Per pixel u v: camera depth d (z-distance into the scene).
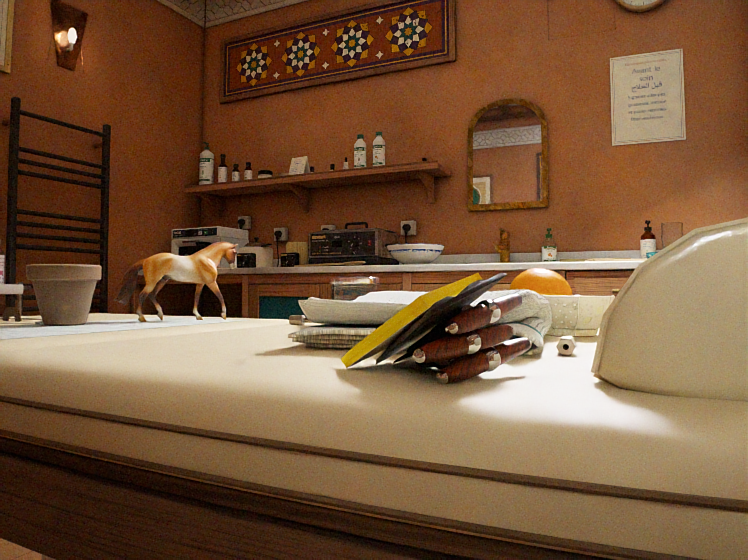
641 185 2.379
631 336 0.337
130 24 2.929
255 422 0.341
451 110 2.753
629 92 2.399
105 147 2.693
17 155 2.282
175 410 0.369
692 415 0.268
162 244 3.151
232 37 3.327
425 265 2.215
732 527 0.230
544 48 2.564
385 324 0.397
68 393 0.418
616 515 0.251
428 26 2.800
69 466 0.434
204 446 0.355
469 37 2.719
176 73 3.242
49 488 0.433
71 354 0.511
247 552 0.347
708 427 0.253
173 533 0.374
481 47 2.692
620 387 0.342
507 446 0.277
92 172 2.728
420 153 2.820
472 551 0.294
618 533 0.250
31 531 0.443
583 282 1.968
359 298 0.749
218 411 0.356
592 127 2.470
